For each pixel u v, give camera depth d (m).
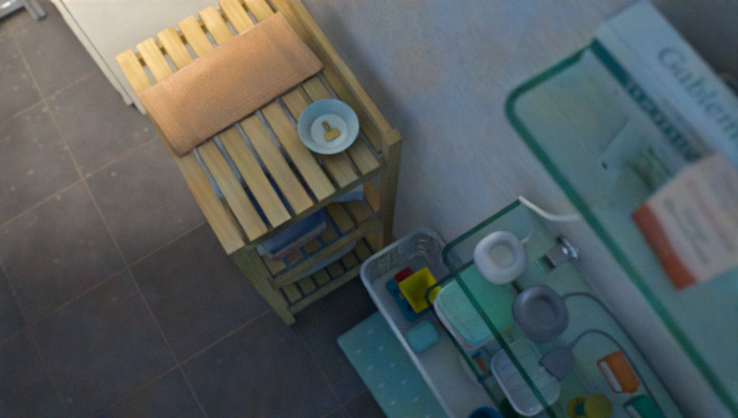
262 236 1.046
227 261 1.852
